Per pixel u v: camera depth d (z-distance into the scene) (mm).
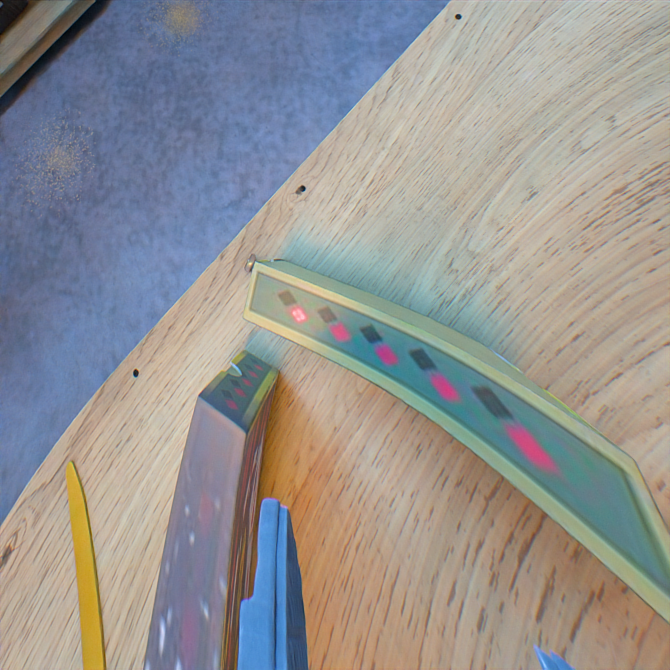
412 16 1394
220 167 1409
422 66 525
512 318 423
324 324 314
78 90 1699
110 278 1390
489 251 442
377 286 458
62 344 1361
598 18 491
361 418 428
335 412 434
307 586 415
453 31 529
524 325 420
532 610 390
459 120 491
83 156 1584
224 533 298
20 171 1645
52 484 494
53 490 492
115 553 460
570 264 426
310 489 425
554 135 461
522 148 464
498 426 277
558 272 426
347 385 438
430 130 497
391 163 497
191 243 1350
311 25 1491
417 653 397
